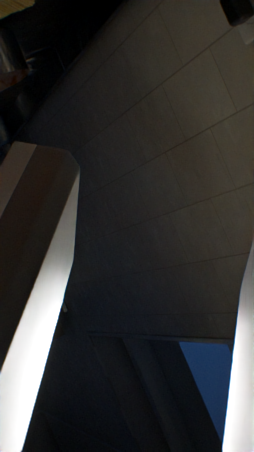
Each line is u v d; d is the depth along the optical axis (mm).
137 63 1415
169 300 1734
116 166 1708
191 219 1468
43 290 96
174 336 1788
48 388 3552
